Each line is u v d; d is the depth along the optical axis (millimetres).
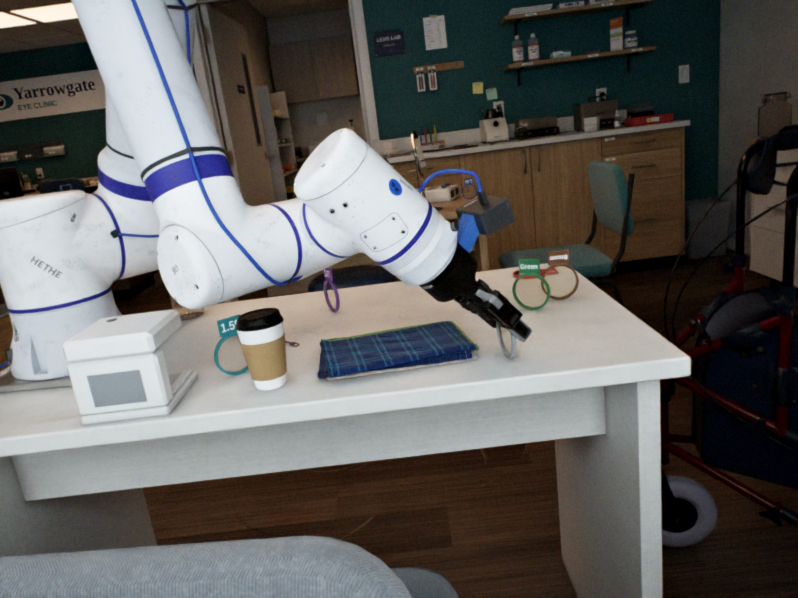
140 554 393
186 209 669
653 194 3753
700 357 1428
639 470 876
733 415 1290
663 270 3920
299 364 939
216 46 4213
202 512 1915
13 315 983
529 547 1577
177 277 680
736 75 3919
